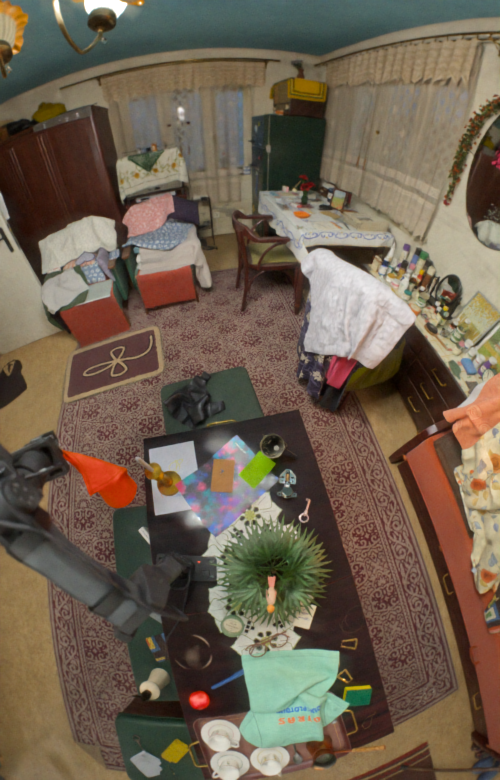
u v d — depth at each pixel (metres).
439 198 1.160
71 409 1.609
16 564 0.966
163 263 1.905
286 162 2.058
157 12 0.521
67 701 0.544
